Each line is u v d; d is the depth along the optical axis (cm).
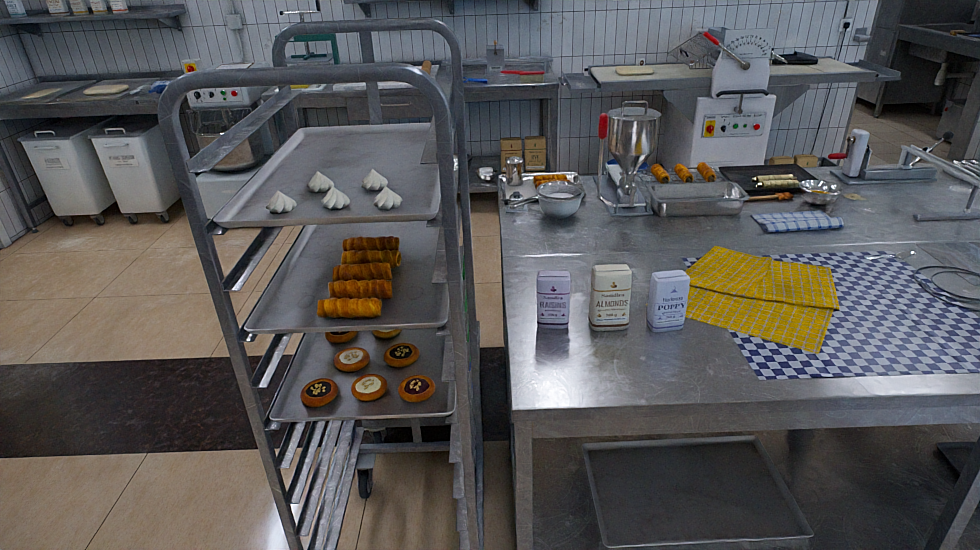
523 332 152.6
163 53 438.1
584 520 180.0
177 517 210.6
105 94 397.1
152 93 398.8
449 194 102.7
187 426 250.5
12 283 365.3
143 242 410.0
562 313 150.9
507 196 231.3
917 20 566.0
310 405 133.0
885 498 183.0
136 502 217.0
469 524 144.1
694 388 131.7
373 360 148.1
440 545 197.2
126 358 293.9
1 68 413.9
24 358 296.9
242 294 344.0
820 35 437.6
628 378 135.5
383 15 427.4
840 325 150.2
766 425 132.2
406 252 147.5
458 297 112.8
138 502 216.9
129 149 404.7
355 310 119.9
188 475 227.2
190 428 249.4
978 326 147.8
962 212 202.6
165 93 93.9
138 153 406.2
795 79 384.0
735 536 173.0
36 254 399.5
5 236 410.6
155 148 418.9
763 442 204.6
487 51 403.4
